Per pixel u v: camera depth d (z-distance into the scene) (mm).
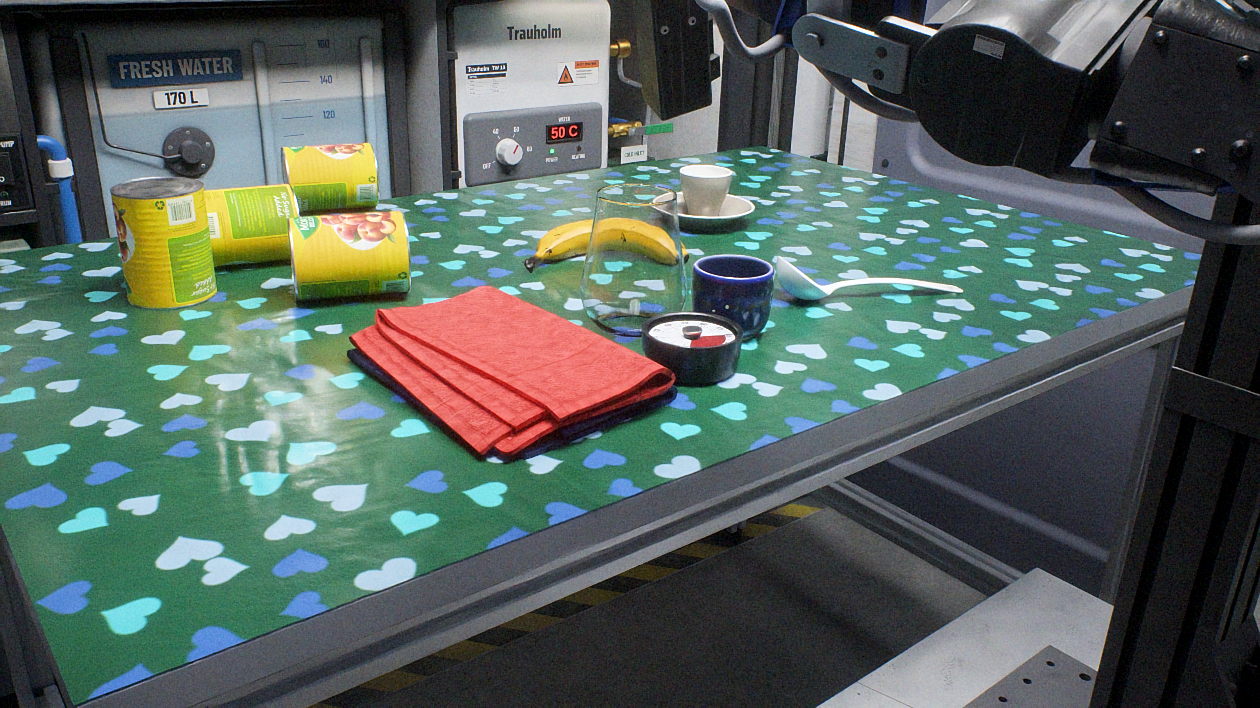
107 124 1363
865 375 822
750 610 1695
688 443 707
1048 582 976
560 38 1699
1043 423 1617
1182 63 386
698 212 1209
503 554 590
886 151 1710
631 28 2045
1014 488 1684
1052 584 973
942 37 423
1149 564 650
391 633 570
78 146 1344
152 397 750
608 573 665
